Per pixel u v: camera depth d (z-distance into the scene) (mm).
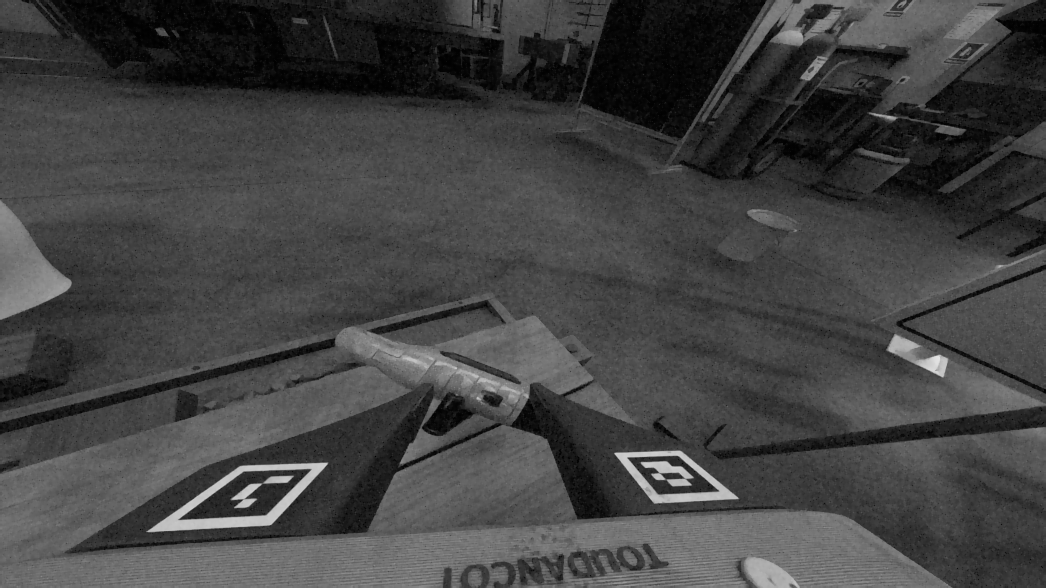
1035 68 2838
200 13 2796
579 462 74
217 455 280
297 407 321
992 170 2872
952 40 3120
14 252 868
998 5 2860
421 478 285
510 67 7286
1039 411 337
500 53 3905
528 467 303
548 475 300
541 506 280
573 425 93
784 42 2182
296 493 56
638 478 64
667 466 69
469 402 147
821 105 4069
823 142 4032
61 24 4035
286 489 57
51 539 227
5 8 4035
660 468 68
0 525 229
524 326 448
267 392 742
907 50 3316
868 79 3413
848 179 2729
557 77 4853
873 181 2667
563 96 5159
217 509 52
